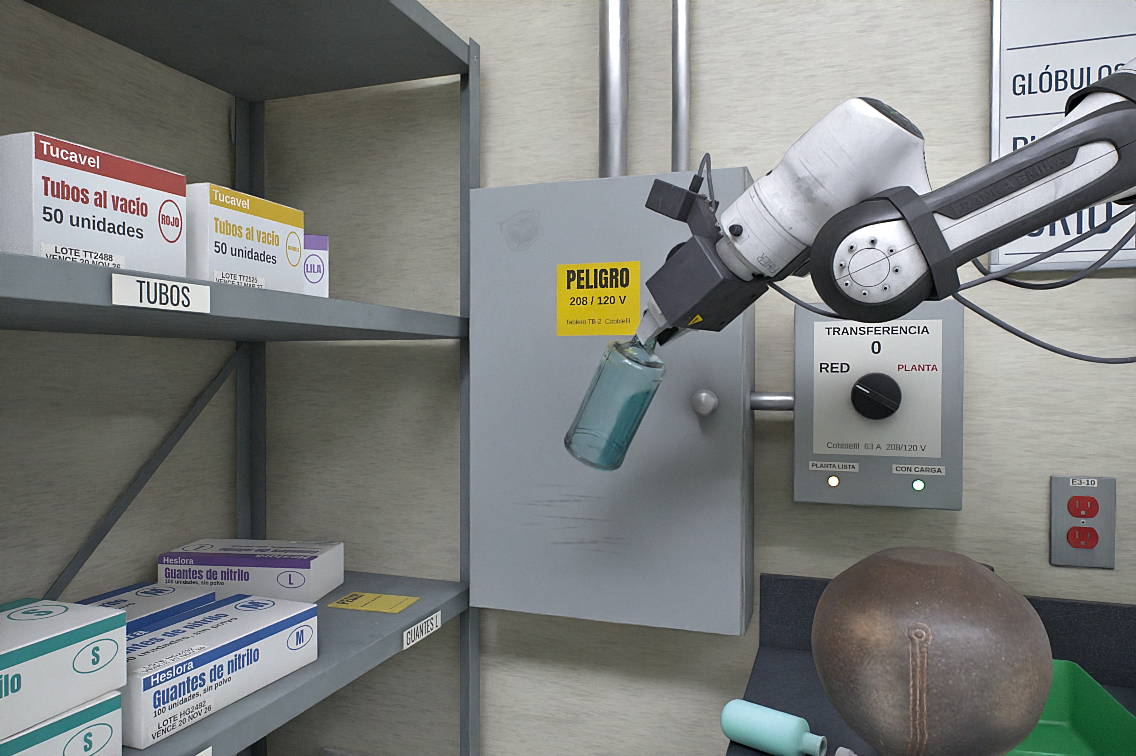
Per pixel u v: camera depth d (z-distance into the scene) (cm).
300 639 88.4
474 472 115.1
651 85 118.3
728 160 114.6
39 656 60.0
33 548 104.1
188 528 128.7
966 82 104.2
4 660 57.5
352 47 113.7
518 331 112.5
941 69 105.2
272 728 79.8
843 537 110.0
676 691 118.2
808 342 101.7
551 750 125.0
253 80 126.7
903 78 106.8
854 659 57.4
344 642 97.0
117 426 116.0
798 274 82.3
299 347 140.0
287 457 141.1
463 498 124.9
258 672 82.4
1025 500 102.5
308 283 107.8
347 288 136.5
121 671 67.0
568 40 122.5
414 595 117.3
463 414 124.7
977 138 103.9
